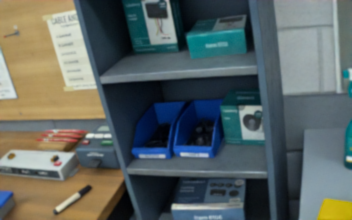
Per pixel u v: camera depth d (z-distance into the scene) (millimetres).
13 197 1073
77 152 1136
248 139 954
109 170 1126
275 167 862
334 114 1082
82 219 930
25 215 980
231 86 1130
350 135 858
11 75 1386
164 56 910
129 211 1149
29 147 1370
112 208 999
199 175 905
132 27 944
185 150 939
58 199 1029
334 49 996
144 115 1065
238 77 1110
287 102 1114
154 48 947
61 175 1105
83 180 1099
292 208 1287
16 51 1324
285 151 1141
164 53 934
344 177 881
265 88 751
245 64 755
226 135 973
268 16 837
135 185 1015
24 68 1348
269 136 797
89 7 829
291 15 993
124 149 966
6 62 1365
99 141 1148
